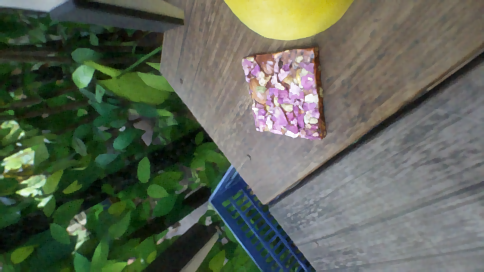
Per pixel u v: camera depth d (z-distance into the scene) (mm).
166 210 1141
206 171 1164
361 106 129
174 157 1348
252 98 179
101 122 973
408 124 117
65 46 852
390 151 128
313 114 146
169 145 1346
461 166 107
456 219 118
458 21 88
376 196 146
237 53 180
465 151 104
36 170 822
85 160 932
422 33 98
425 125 111
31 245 892
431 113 108
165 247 1231
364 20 111
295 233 222
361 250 172
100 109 1003
